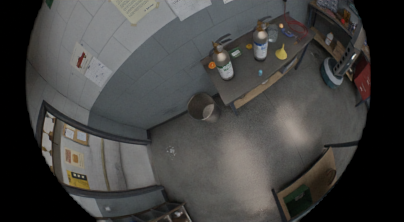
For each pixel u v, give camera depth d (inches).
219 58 23.39
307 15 34.18
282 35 29.18
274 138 36.05
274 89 48.75
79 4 7.20
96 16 13.19
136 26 21.00
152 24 22.63
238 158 39.28
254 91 47.31
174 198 33.56
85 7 9.25
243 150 40.64
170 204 27.35
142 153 63.33
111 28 17.94
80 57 16.69
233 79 30.72
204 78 46.56
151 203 22.65
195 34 29.41
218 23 28.91
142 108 47.47
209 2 22.70
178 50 31.63
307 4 26.43
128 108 43.57
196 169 43.92
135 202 16.64
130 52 25.60
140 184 45.38
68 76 16.34
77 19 9.47
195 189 35.65
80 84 21.94
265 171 28.26
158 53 29.77
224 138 48.69
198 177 40.38
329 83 24.05
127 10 16.93
